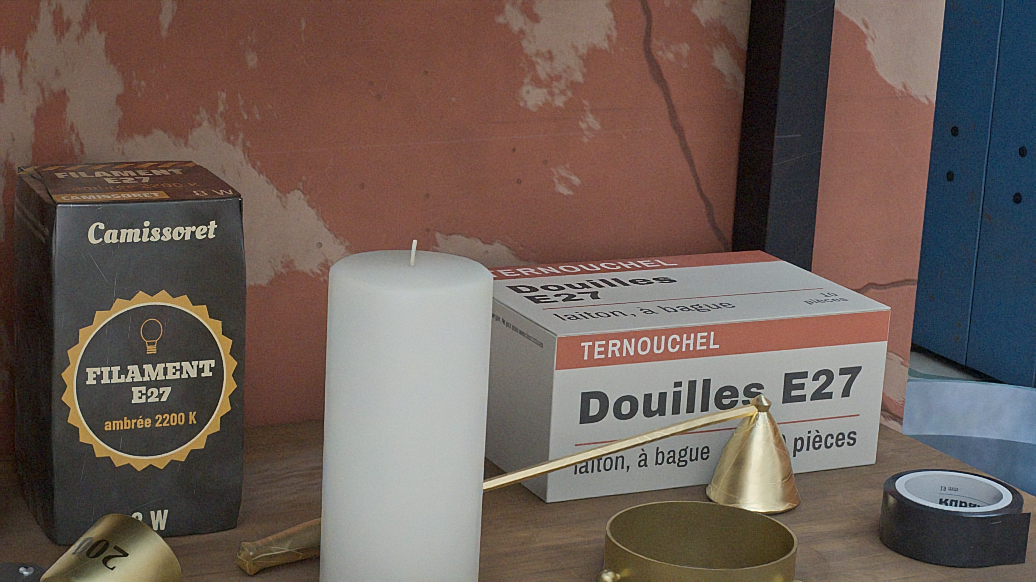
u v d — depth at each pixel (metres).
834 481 0.796
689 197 0.900
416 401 0.609
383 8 0.811
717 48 0.888
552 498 0.757
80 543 0.602
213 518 0.710
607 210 0.882
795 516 0.757
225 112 0.791
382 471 0.615
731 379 0.778
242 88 0.792
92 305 0.676
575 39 0.855
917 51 0.939
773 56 0.876
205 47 0.781
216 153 0.793
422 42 0.823
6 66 0.748
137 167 0.724
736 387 0.780
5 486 0.745
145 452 0.694
